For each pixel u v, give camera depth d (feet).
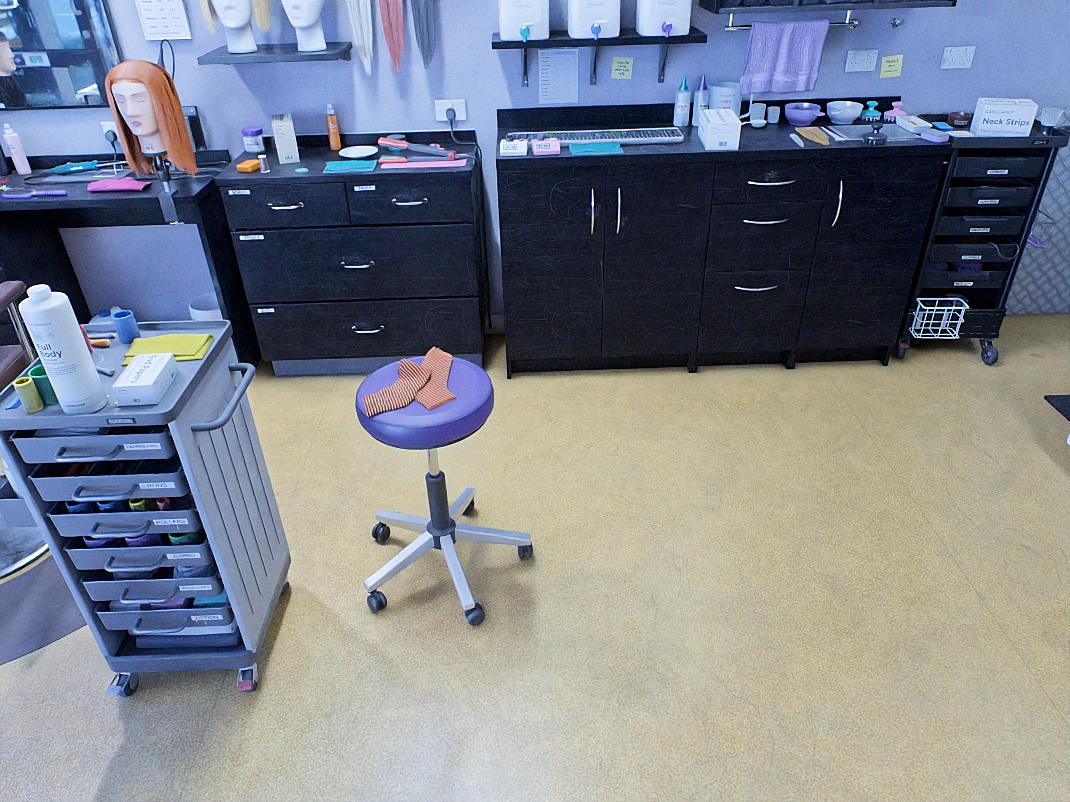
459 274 9.380
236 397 5.263
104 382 5.100
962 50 9.298
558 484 8.244
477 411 5.943
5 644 6.547
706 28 9.117
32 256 9.664
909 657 6.247
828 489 8.060
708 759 5.545
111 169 9.625
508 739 5.719
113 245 10.385
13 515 5.250
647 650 6.372
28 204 8.666
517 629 6.593
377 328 9.753
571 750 5.631
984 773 5.404
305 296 9.486
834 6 8.273
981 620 6.548
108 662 5.921
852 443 8.734
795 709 5.871
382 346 9.897
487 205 10.219
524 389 9.900
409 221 8.999
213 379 5.368
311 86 9.353
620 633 6.529
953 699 5.909
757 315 9.633
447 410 5.864
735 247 9.130
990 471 8.245
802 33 8.501
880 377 9.927
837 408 9.345
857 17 9.095
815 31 8.489
